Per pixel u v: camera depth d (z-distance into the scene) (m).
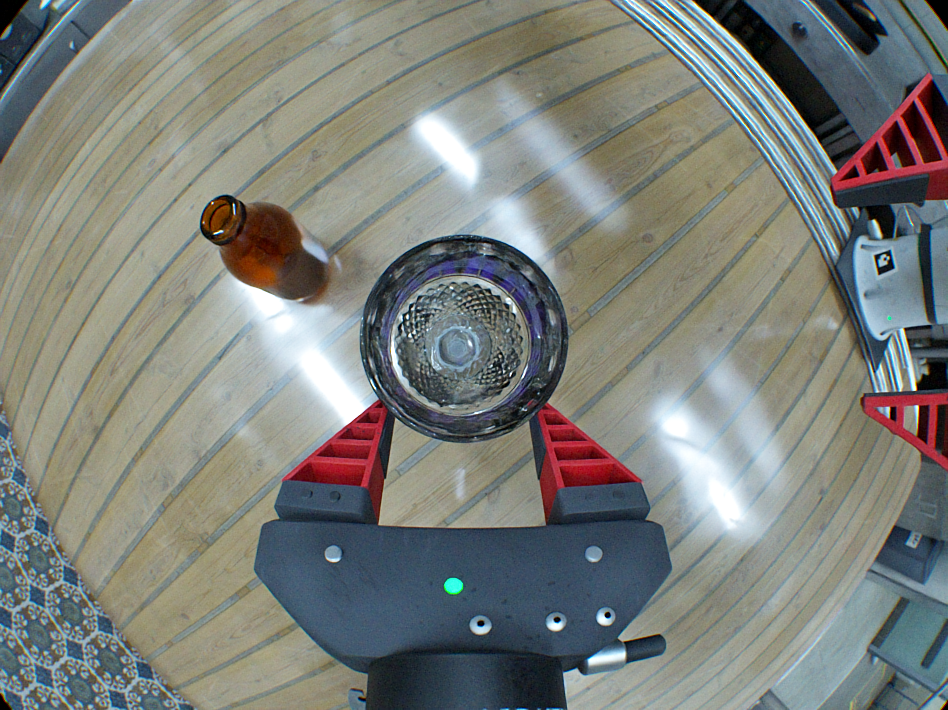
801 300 0.363
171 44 0.297
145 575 0.306
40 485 0.286
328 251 0.324
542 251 0.338
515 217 0.336
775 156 0.341
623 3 0.335
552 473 0.149
